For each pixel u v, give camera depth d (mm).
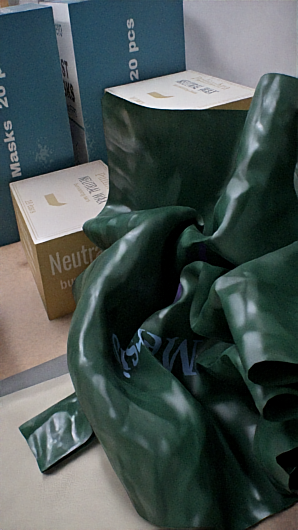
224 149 359
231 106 415
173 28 541
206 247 304
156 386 279
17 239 552
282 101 296
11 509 266
